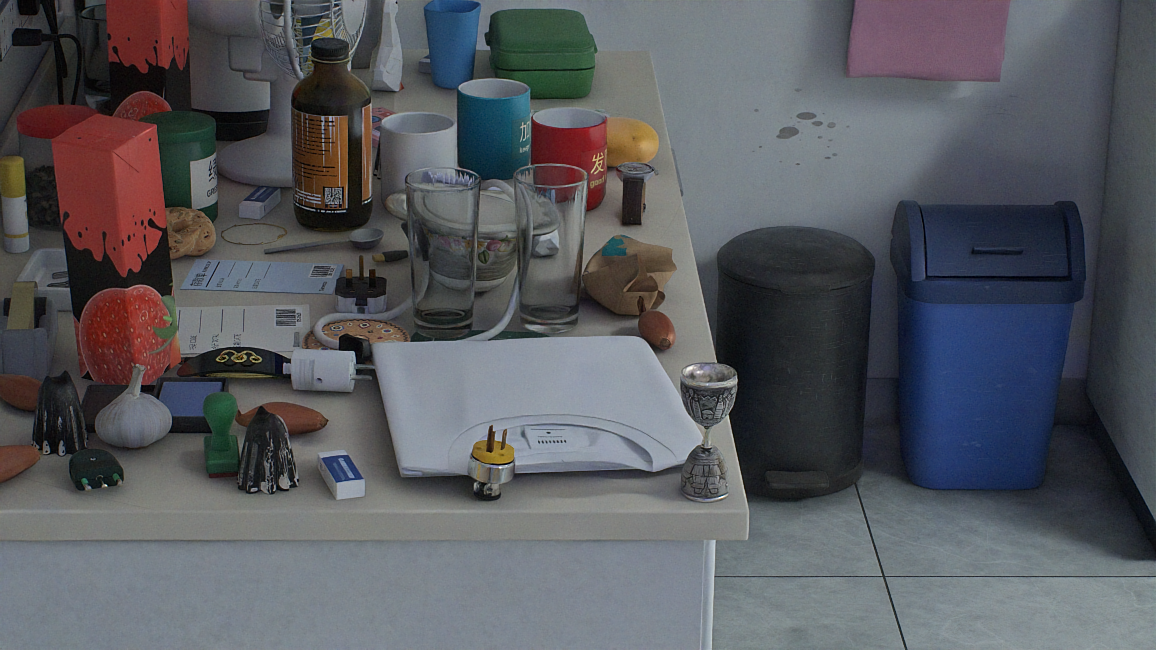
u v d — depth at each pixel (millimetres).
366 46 3394
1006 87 4214
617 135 3014
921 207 4098
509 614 2245
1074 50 4196
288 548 2216
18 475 2248
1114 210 4199
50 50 3315
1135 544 4006
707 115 4214
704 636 2894
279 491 2227
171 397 2372
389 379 2397
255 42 2964
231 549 2215
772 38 4172
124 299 2379
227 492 2223
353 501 2211
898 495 4153
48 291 2587
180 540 2200
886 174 4258
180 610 2233
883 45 4090
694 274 2726
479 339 2528
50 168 2852
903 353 4188
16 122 3036
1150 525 4010
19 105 3097
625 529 2209
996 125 4235
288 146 2988
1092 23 4181
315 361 2408
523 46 3267
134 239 2369
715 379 2222
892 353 4369
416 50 3492
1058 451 4319
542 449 2269
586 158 2873
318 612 2238
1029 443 4143
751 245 4097
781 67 4190
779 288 4009
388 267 2731
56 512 2187
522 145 2992
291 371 2413
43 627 2235
